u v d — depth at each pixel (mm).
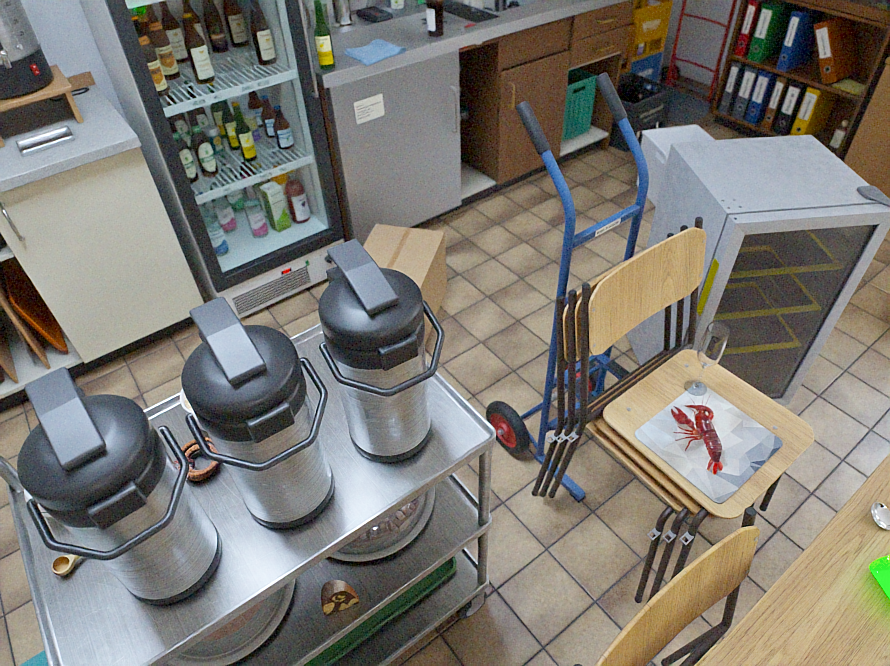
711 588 1029
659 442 1435
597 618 1651
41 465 674
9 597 1728
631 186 3284
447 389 1173
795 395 2195
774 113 3460
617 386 1682
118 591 903
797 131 3396
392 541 1279
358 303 857
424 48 2366
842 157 3309
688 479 1359
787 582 979
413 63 2376
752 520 995
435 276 2449
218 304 812
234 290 2455
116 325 2281
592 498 1921
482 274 2763
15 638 1642
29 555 943
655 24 3682
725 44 3581
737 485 1343
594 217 3072
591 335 1352
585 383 1439
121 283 2201
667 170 1900
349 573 1241
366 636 1428
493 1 3033
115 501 684
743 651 905
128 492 691
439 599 1509
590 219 3060
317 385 854
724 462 1388
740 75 3563
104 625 866
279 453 792
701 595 1019
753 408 1504
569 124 3380
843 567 992
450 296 2659
